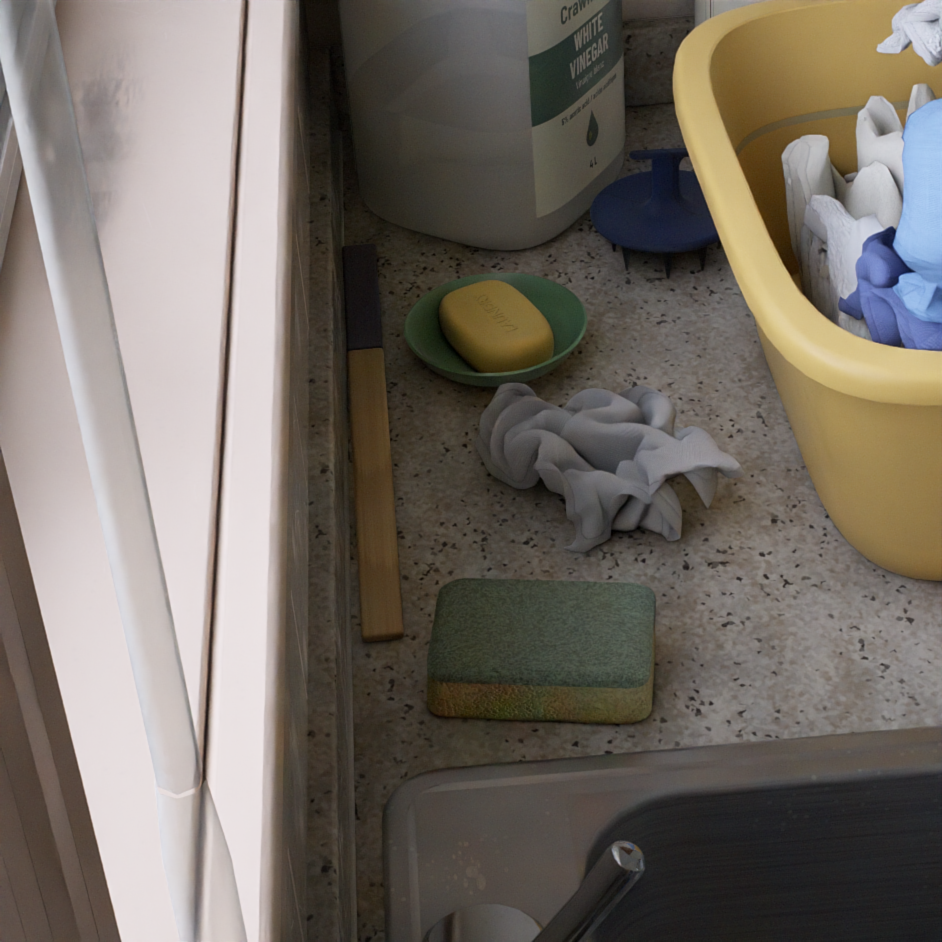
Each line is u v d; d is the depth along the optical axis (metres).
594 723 1.096
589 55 1.399
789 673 1.115
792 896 1.099
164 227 0.942
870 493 1.119
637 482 1.201
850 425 1.092
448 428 1.295
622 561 1.191
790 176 1.252
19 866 0.321
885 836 1.078
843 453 1.117
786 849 1.080
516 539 1.212
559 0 1.347
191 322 0.884
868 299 1.070
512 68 1.352
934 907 1.109
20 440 0.829
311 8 1.534
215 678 0.723
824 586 1.165
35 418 0.839
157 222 0.946
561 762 1.072
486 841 1.037
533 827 1.042
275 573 0.762
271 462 0.808
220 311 0.889
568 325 1.351
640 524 1.197
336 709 1.032
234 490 0.796
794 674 1.114
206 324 0.882
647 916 1.096
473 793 1.061
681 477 1.245
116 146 1.000
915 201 1.021
